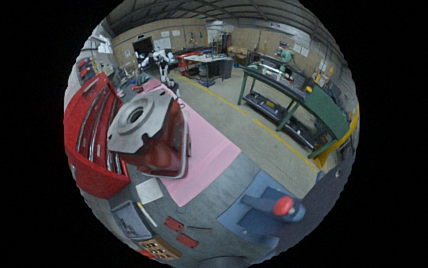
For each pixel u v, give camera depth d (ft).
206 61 5.867
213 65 8.979
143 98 0.760
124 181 0.807
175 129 0.950
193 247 0.355
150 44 16.013
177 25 8.405
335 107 1.152
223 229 0.612
